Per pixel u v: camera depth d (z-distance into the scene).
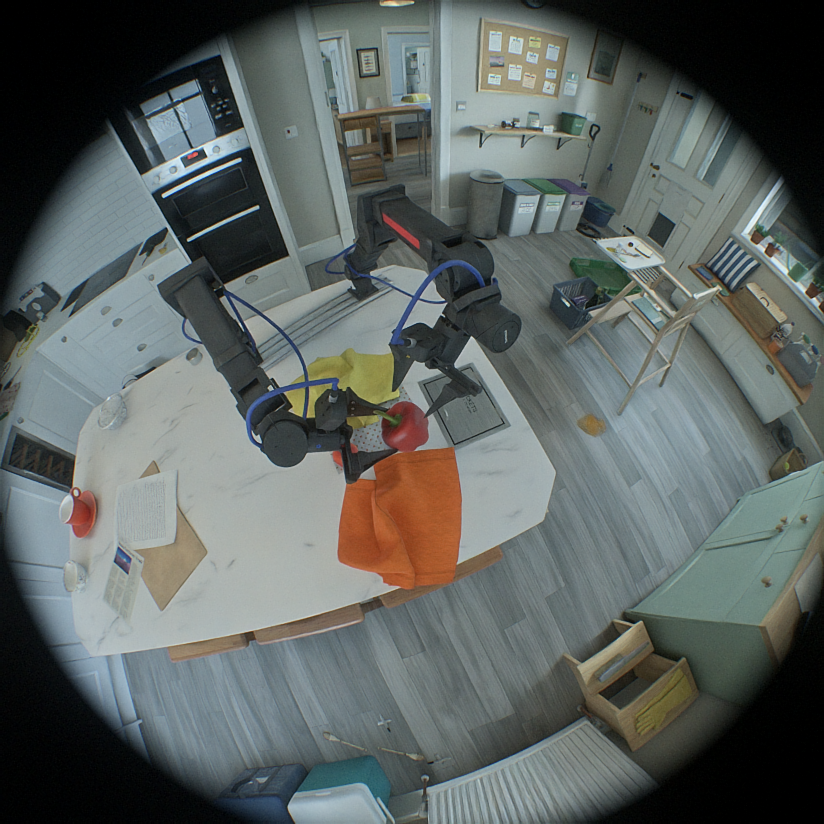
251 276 1.703
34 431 0.991
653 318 1.323
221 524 0.611
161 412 0.754
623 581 1.277
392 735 0.990
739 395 1.747
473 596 1.316
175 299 0.363
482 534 0.600
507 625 1.240
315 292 0.929
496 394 0.739
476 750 0.936
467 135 1.827
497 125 1.728
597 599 1.253
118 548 0.562
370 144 3.033
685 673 0.690
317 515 0.624
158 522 0.600
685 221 1.884
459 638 1.225
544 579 1.329
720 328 1.772
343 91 2.719
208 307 0.371
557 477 1.558
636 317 2.090
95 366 1.479
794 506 0.756
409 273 0.948
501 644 1.198
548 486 0.636
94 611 0.473
